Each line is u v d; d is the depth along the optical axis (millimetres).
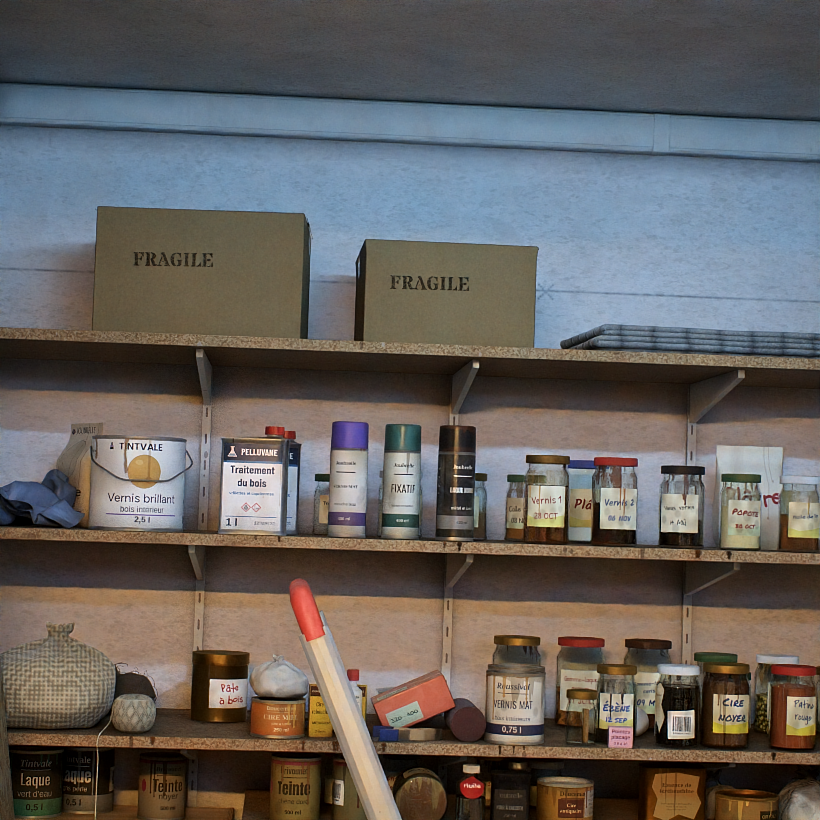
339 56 3257
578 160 3647
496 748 3128
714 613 3618
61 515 3239
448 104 3595
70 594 3539
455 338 3212
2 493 3233
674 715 3165
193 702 3343
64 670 3128
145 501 3153
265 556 3567
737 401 3643
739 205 3663
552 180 3641
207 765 3539
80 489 3380
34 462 3547
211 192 3596
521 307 3223
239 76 3433
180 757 3360
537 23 2995
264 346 3137
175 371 3574
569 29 3026
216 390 3577
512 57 3223
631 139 3612
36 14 3043
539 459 3190
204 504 3552
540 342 3623
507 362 3255
